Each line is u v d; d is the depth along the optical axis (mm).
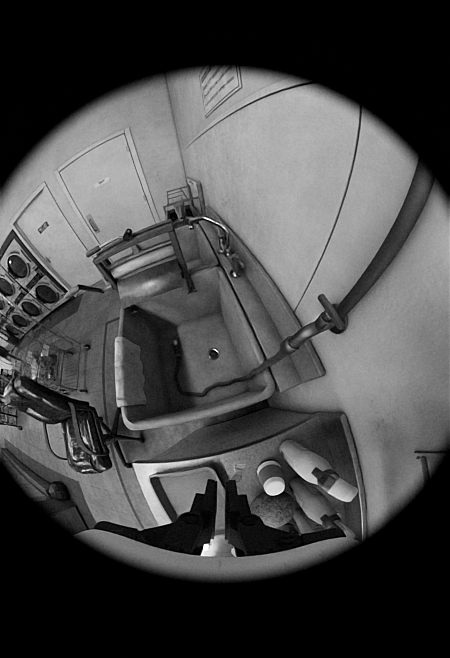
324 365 307
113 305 1852
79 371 1381
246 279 621
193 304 825
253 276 547
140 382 536
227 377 749
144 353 681
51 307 1951
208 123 264
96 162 678
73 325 1786
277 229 319
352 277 173
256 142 185
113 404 1184
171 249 522
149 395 579
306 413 444
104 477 743
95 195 1037
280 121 94
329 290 235
